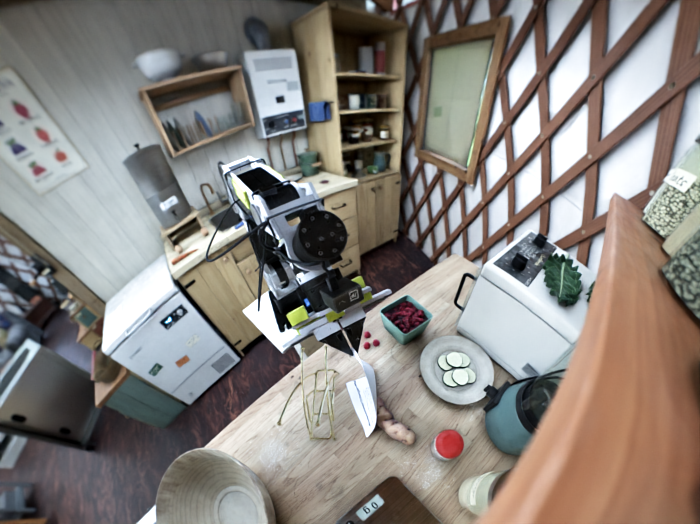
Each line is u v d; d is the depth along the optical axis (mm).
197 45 367
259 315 698
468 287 728
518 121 654
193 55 391
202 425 1368
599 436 53
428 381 545
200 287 1015
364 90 1080
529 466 63
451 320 657
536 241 474
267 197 243
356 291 272
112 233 704
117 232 726
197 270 940
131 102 376
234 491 424
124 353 794
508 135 737
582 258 651
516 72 488
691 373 64
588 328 91
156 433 1307
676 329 79
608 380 62
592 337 80
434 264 2114
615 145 333
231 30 388
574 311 371
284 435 499
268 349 1664
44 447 1055
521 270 417
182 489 357
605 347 69
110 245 732
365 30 617
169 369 1103
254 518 400
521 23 320
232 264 1086
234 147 927
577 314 367
